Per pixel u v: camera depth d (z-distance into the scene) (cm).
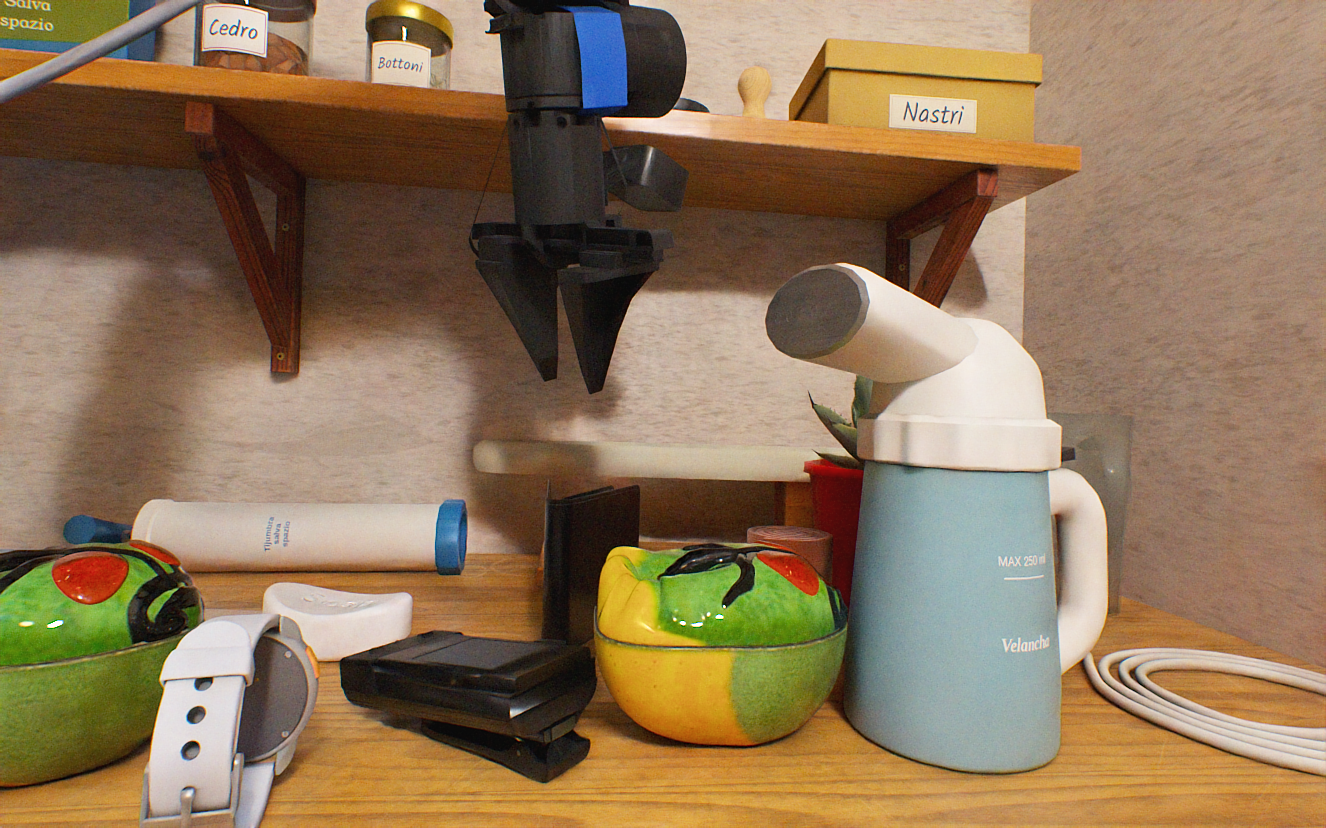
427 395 74.4
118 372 70.6
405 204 74.3
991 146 61.4
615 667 31.6
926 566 33.3
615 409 76.9
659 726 32.2
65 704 27.2
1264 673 45.3
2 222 69.4
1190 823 28.8
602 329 45.8
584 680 33.1
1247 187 55.5
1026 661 32.4
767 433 79.1
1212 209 58.5
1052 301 78.1
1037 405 34.0
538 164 42.2
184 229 71.5
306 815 27.2
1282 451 52.1
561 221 43.0
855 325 30.6
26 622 26.8
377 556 62.5
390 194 74.1
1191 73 61.0
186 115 54.2
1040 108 81.2
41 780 28.3
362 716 35.7
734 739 32.8
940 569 33.0
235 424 71.9
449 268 74.8
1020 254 83.2
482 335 75.2
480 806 28.2
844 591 48.8
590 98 42.3
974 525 32.7
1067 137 76.5
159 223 71.2
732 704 31.6
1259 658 49.7
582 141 42.5
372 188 73.9
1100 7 72.1
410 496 74.1
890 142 60.2
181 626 30.4
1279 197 52.9
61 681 27.0
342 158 66.2
